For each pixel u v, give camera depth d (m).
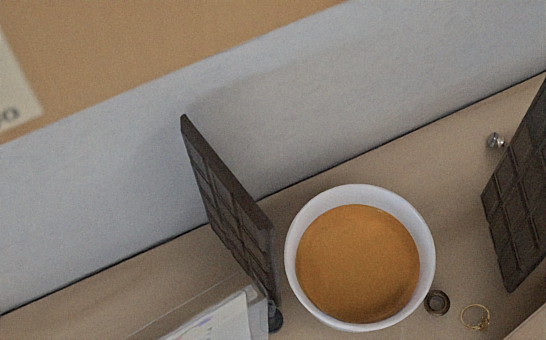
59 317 0.556
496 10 0.500
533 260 0.500
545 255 0.487
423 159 0.600
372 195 0.536
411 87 0.545
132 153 0.448
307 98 0.488
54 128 0.391
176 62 0.279
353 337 0.551
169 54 0.273
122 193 0.485
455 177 0.595
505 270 0.552
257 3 0.270
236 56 0.410
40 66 0.246
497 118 0.613
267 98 0.465
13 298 0.547
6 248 0.477
